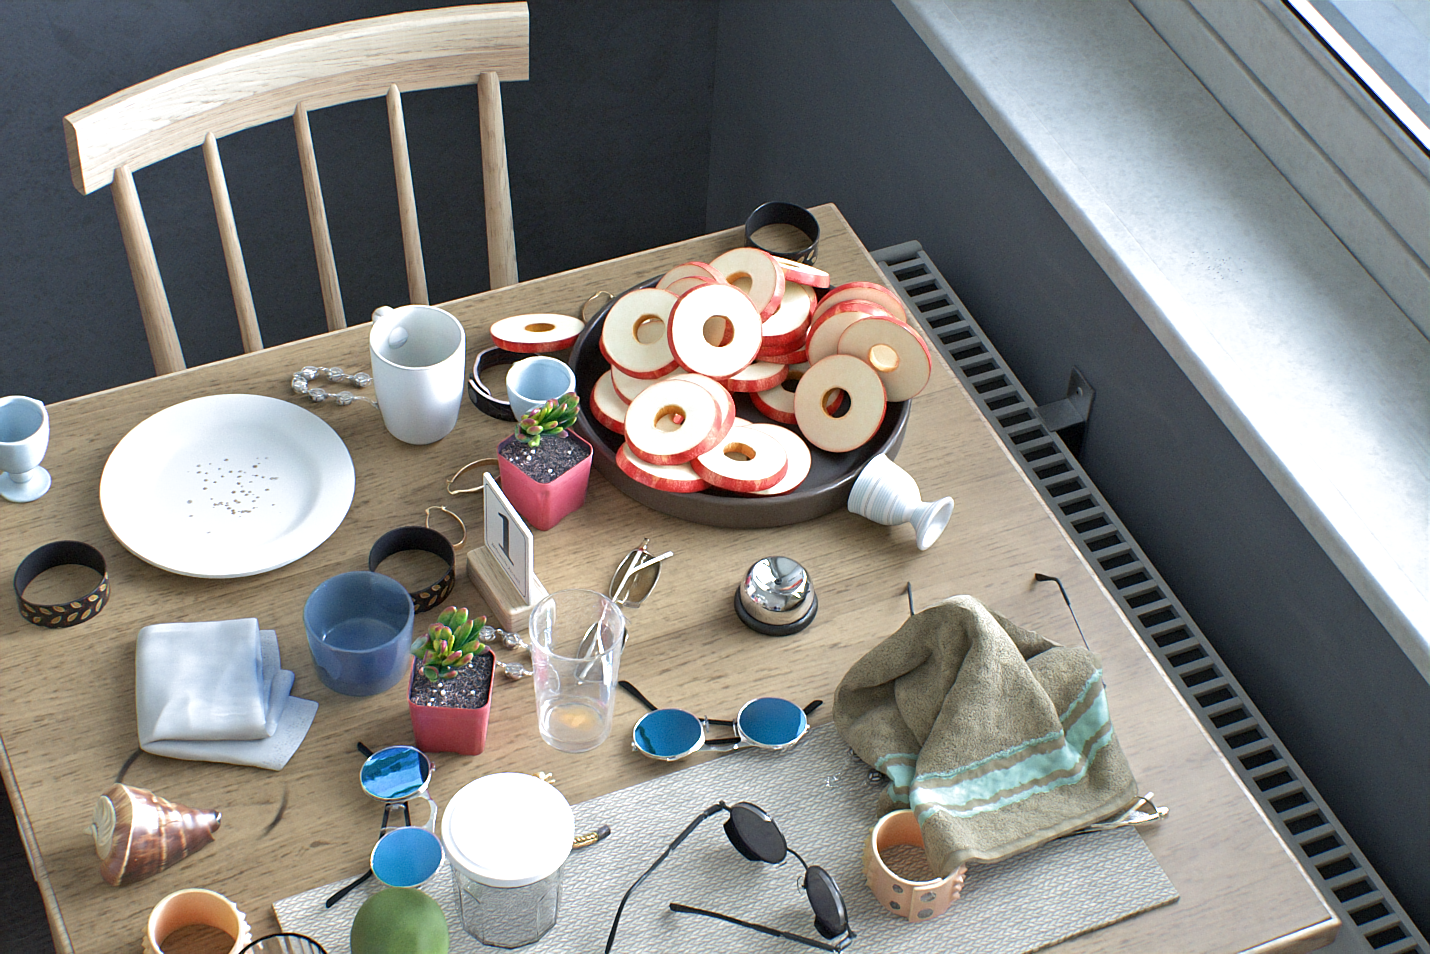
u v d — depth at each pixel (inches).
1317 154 87.18
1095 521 90.63
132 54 104.27
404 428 83.37
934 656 75.98
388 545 80.87
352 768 75.80
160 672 76.74
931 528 82.47
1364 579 77.41
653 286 88.11
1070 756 75.60
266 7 105.33
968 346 95.89
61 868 73.08
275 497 82.28
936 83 97.37
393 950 69.14
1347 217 86.48
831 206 93.10
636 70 115.42
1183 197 88.15
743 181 117.71
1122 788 75.50
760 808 72.85
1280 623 84.95
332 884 72.91
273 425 83.93
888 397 84.93
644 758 76.51
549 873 69.43
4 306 110.17
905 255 99.00
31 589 79.71
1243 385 82.27
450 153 114.34
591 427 84.48
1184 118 90.93
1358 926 79.69
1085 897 73.75
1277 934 73.43
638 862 73.86
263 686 77.14
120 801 72.13
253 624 78.26
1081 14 94.60
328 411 85.24
